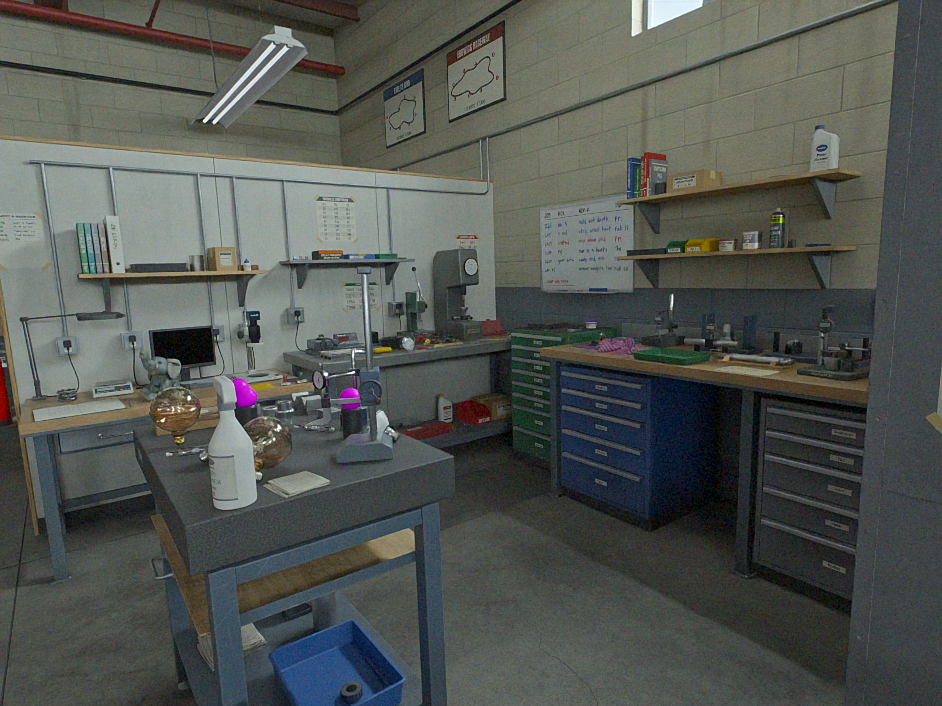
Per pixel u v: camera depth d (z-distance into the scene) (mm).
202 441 1589
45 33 5156
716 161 3095
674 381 2864
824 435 2133
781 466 2277
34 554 2849
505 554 2708
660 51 3292
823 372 2204
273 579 1363
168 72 5760
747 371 2380
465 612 2256
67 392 2848
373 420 1384
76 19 5077
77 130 5368
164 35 5486
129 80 5502
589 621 2175
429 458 1385
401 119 5663
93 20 5145
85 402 2826
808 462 2191
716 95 3053
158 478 1309
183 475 1316
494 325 4474
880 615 1069
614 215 3677
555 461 3345
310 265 3813
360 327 4079
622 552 2694
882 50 2440
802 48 2690
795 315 2853
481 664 1954
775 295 2921
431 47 5135
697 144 3172
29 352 2893
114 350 3193
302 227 3754
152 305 3282
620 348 3035
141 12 5572
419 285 4139
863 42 2492
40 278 2963
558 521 3046
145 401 2808
